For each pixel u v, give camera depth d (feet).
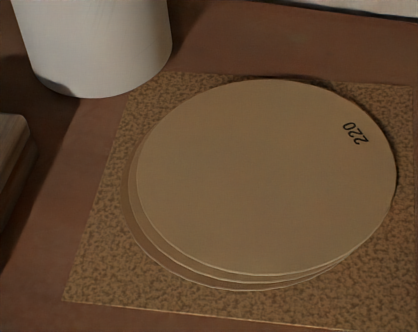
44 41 1.287
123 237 1.170
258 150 1.258
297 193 1.193
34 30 1.282
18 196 1.223
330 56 1.425
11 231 1.194
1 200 1.169
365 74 1.387
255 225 1.157
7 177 1.183
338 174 1.214
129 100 1.371
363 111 1.305
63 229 1.191
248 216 1.169
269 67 1.414
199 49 1.459
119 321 1.077
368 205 1.170
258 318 1.064
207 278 1.108
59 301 1.105
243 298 1.087
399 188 1.204
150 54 1.349
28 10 1.252
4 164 1.169
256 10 1.529
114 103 1.373
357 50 1.432
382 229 1.153
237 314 1.070
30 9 1.246
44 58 1.321
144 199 1.202
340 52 1.431
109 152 1.294
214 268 1.114
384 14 1.524
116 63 1.312
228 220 1.166
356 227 1.144
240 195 1.197
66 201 1.228
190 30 1.498
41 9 1.233
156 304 1.088
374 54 1.422
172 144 1.277
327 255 1.114
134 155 1.272
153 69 1.375
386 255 1.122
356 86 1.363
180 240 1.146
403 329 1.041
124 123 1.333
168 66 1.431
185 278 1.112
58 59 1.305
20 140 1.213
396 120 1.302
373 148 1.247
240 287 1.095
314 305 1.073
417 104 1.330
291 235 1.141
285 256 1.117
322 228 1.146
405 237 1.141
